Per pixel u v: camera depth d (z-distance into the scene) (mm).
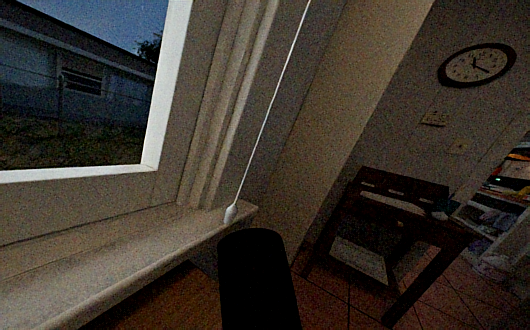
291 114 375
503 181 2091
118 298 124
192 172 232
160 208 230
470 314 991
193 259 311
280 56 219
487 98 859
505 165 2418
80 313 104
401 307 767
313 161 395
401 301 769
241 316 135
